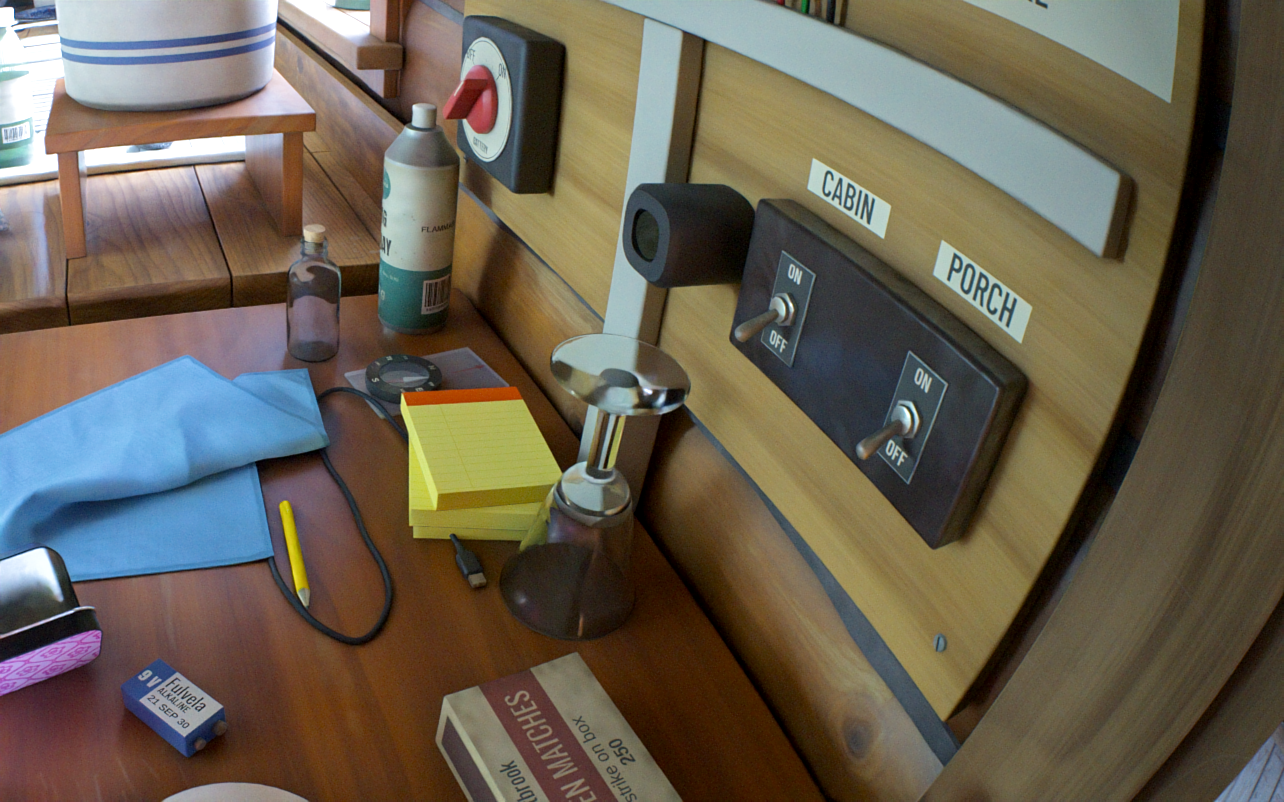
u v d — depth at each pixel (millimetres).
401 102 896
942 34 224
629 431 493
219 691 419
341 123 1046
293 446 569
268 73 860
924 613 271
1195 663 113
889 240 279
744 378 388
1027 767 179
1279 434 88
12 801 355
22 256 843
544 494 501
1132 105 144
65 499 511
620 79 454
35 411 619
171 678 403
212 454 553
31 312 774
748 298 347
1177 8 111
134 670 428
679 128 394
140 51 765
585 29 479
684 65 376
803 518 351
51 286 786
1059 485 201
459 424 546
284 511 524
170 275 803
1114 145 157
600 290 518
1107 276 172
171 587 479
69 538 507
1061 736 166
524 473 506
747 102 351
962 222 238
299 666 434
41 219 924
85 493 516
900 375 260
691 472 486
